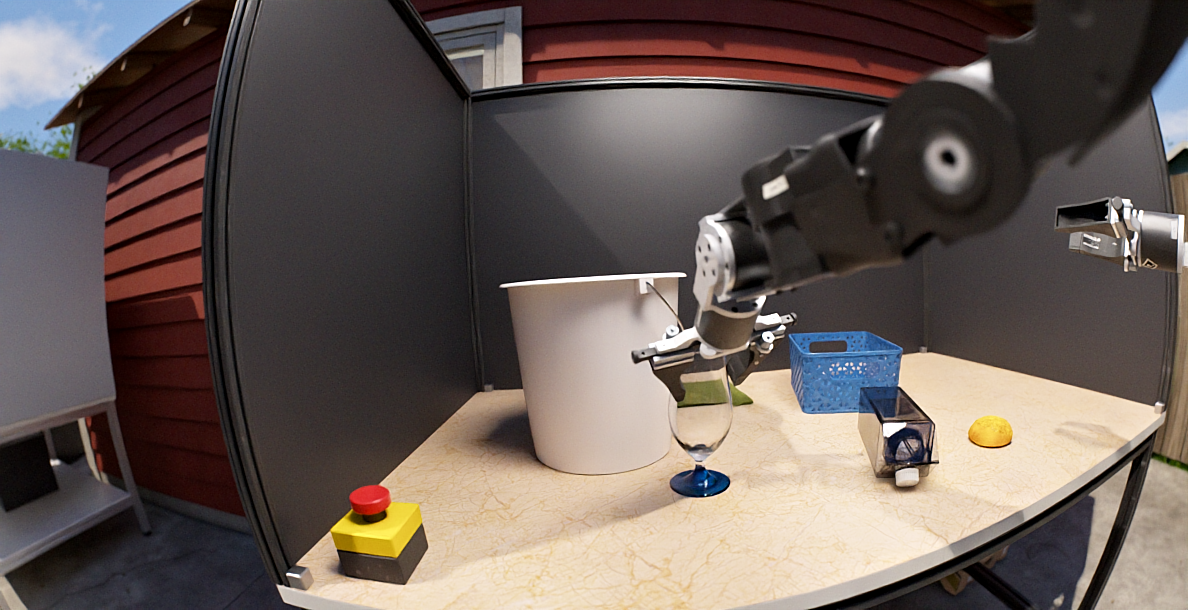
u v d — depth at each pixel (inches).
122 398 52.17
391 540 12.13
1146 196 12.25
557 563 14.14
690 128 40.79
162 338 51.36
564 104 40.50
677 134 40.83
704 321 14.62
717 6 48.54
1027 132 3.15
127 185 49.18
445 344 33.88
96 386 38.25
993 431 16.68
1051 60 2.37
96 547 32.82
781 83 39.61
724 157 41.04
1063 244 21.74
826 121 40.70
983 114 3.43
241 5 9.18
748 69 49.51
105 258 49.91
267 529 10.66
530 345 22.16
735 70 49.49
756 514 16.31
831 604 11.38
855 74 49.62
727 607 10.93
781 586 11.44
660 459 23.42
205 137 48.63
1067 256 21.43
